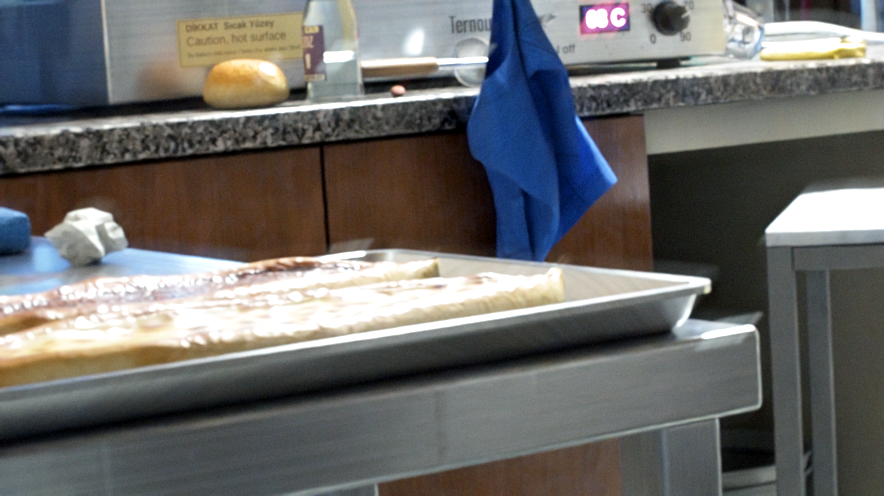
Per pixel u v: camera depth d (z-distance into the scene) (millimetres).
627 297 1045
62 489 888
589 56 2628
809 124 2625
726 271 3035
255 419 934
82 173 2119
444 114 2315
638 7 2663
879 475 2822
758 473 2680
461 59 2480
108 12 2302
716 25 2727
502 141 2273
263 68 2263
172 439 914
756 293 2988
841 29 3241
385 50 2481
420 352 994
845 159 2817
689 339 1056
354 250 2282
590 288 1150
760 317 2986
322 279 1150
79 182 2118
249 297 1088
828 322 2577
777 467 2230
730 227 3019
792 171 2903
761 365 2994
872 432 2825
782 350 2217
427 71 2368
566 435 1019
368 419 963
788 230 2204
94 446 895
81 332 1024
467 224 2353
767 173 2944
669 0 2687
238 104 2258
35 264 1580
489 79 2270
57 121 2299
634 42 2662
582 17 2618
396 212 2306
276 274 1214
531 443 1008
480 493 2377
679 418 1053
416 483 2334
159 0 2332
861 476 2850
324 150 2260
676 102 2475
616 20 2644
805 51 2693
